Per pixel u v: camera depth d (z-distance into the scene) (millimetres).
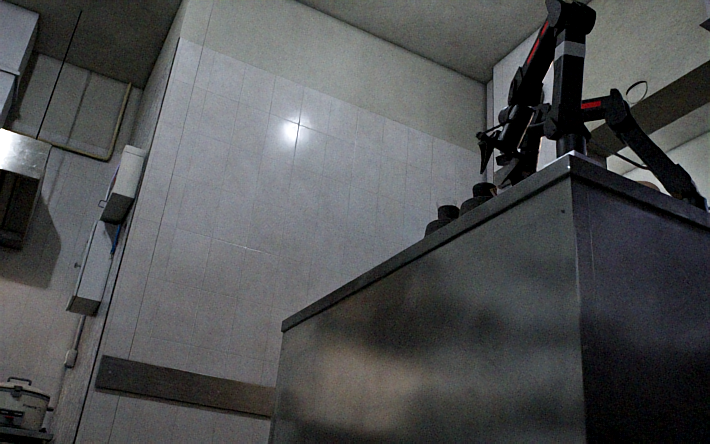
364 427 1758
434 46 4822
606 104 1826
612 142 4036
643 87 3655
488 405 1338
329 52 4512
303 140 4150
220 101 3962
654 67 3636
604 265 1264
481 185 1713
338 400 1937
